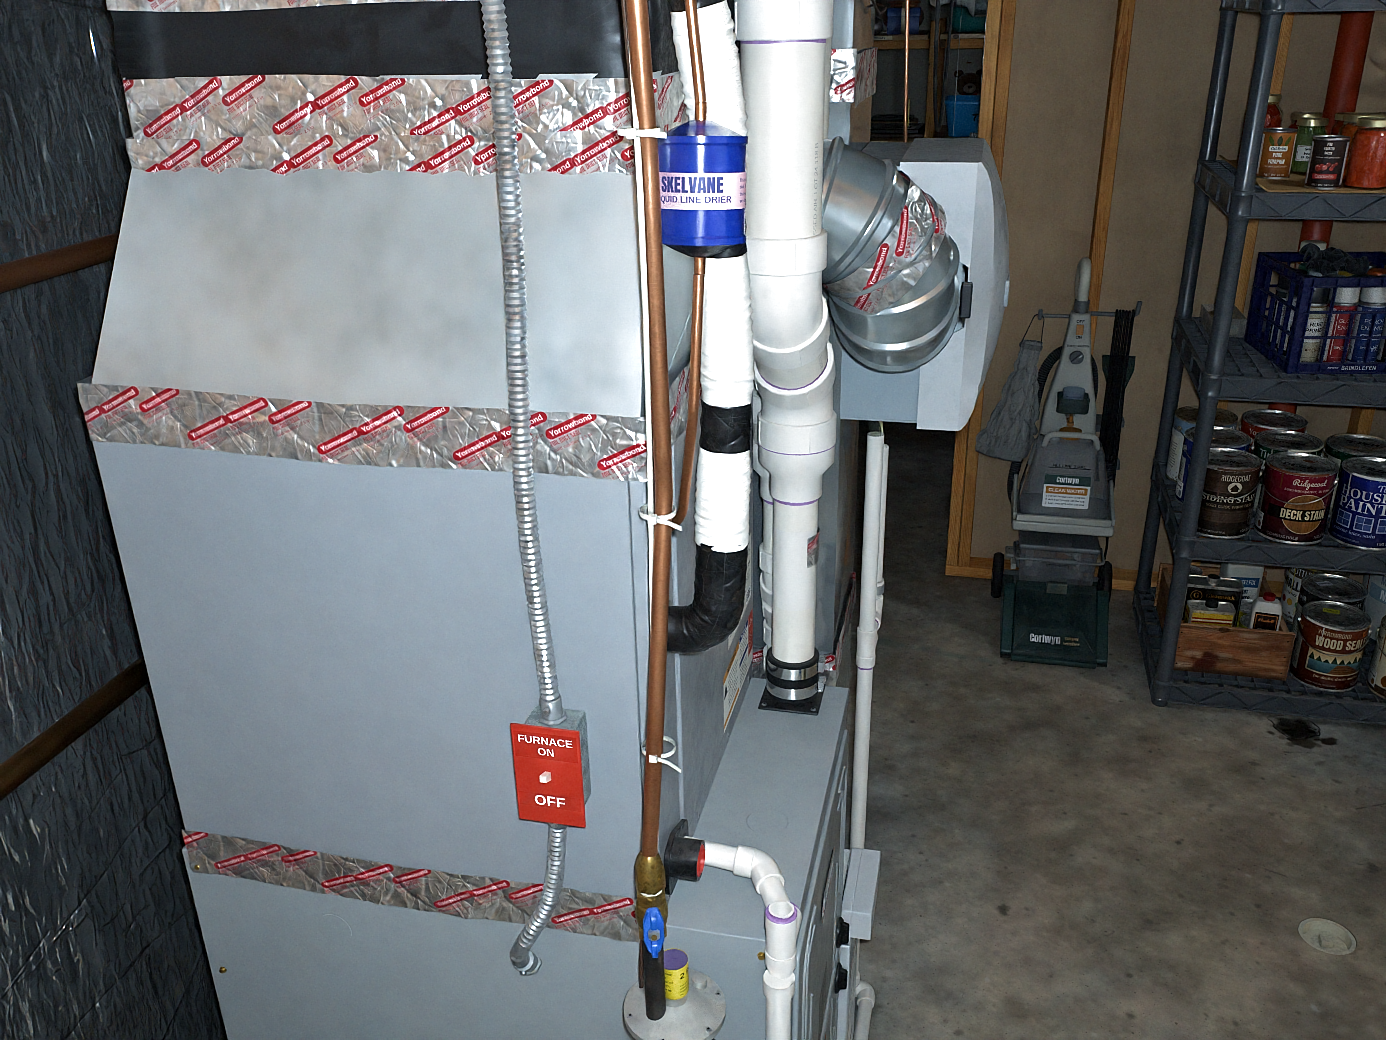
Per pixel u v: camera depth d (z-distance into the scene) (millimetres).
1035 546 3578
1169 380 3475
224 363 1172
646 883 1149
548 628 1148
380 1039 1490
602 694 1199
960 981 2386
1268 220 3460
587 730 1221
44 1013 1553
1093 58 3399
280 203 1149
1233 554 3062
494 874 1333
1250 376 2927
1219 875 2655
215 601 1269
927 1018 2301
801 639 1649
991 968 2416
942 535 4352
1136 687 3377
